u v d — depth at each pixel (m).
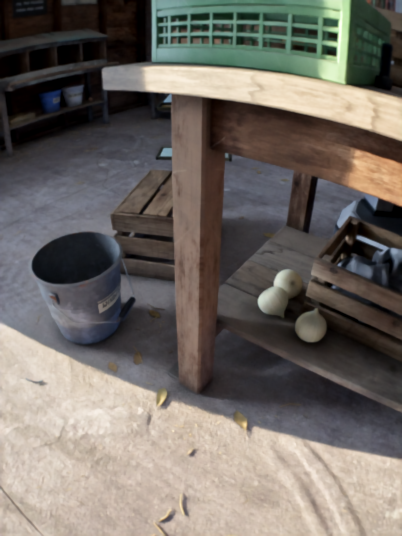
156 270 1.308
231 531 0.620
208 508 0.667
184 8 0.443
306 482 0.709
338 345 0.774
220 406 0.898
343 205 1.892
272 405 0.897
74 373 0.969
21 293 1.249
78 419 0.846
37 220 1.714
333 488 0.687
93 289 0.926
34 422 0.823
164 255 1.261
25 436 0.785
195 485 0.715
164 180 1.436
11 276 1.332
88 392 0.919
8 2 2.219
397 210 1.232
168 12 0.463
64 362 1.000
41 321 1.135
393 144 0.378
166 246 1.237
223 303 0.893
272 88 0.370
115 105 3.929
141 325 1.138
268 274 0.991
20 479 0.682
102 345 1.063
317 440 0.802
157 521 0.638
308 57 0.376
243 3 0.384
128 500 0.676
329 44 0.349
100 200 1.884
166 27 0.513
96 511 0.645
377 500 0.642
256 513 0.654
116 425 0.841
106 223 1.674
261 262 1.037
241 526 0.629
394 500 0.632
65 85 3.241
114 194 1.944
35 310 1.177
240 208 1.808
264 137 0.487
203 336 0.803
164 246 1.239
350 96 0.321
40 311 1.174
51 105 2.881
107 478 0.718
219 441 0.813
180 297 0.762
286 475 0.729
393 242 0.869
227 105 0.495
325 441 0.797
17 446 0.757
